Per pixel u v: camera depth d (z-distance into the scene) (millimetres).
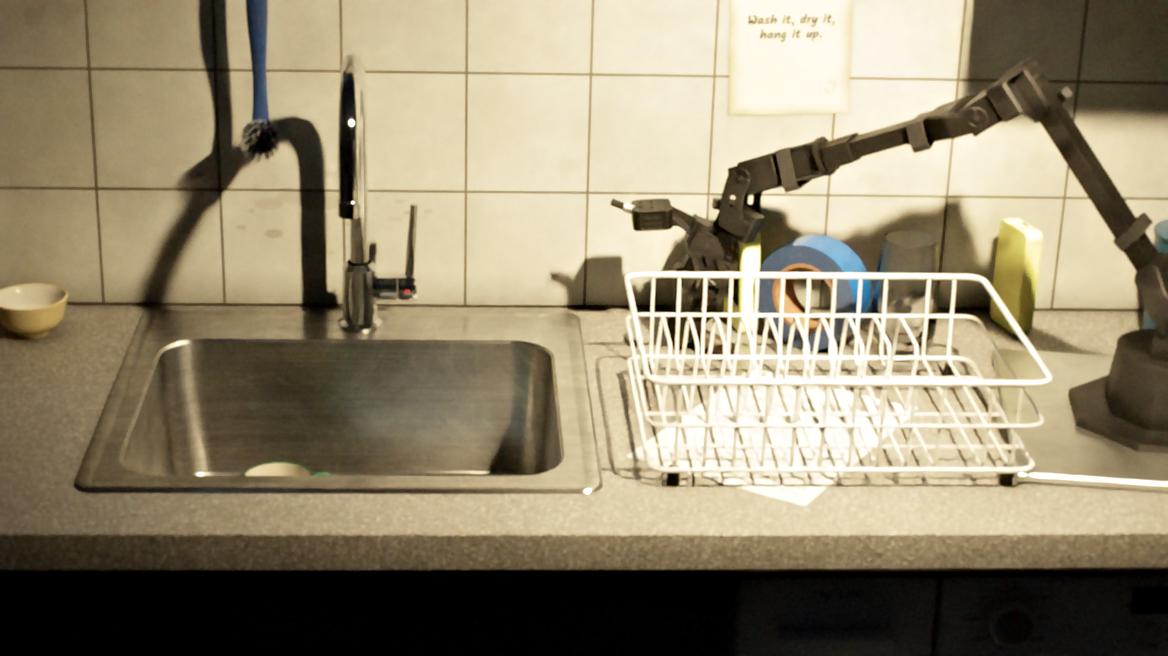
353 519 2027
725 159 2528
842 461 2184
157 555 1994
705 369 2350
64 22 2419
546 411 2453
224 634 2076
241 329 2481
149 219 2515
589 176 2526
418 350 2468
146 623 2066
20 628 2060
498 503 2069
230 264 2542
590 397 2324
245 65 2451
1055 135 2220
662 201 2429
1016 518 2070
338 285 2561
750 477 2141
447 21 2445
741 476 2142
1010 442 2227
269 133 2393
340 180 2231
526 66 2471
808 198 2553
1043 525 2057
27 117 2459
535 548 2014
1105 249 2601
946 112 2246
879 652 2127
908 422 2285
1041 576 2137
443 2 2436
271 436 2490
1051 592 2142
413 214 2452
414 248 2469
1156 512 2091
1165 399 2218
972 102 2230
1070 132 2220
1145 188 2573
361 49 2452
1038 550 2047
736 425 2083
